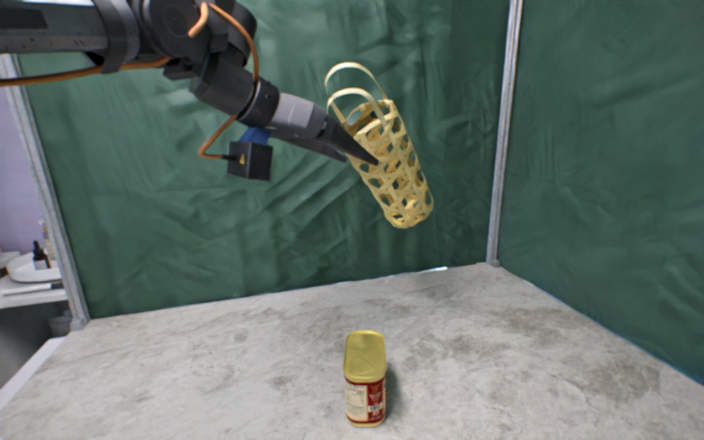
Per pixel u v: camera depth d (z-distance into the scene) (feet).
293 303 2.547
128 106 2.119
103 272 2.351
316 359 1.938
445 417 1.543
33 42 0.797
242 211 2.489
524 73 2.631
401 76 2.550
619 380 1.743
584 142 2.211
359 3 2.331
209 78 1.240
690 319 1.738
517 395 1.659
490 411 1.571
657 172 1.811
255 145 1.380
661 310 1.860
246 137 1.443
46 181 2.038
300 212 2.603
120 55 0.976
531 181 2.662
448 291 2.686
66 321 3.552
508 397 1.648
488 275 2.952
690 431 1.453
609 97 2.021
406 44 2.494
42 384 1.785
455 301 2.535
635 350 1.966
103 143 2.135
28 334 3.325
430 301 2.542
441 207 2.935
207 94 1.271
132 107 2.125
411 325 2.246
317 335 2.157
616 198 2.040
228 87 1.282
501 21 2.630
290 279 2.744
